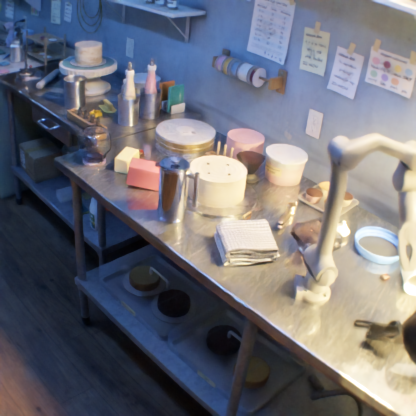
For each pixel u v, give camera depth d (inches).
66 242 120.42
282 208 72.77
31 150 119.60
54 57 129.15
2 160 128.31
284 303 55.81
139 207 69.62
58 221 127.41
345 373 47.48
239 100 92.01
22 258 113.48
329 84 76.13
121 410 81.95
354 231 69.37
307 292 56.23
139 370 90.16
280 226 67.53
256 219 69.73
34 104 100.13
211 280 58.28
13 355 88.90
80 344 93.83
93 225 105.05
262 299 56.10
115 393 84.97
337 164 47.29
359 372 47.63
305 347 50.31
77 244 87.39
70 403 81.68
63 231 124.04
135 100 89.90
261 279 59.04
